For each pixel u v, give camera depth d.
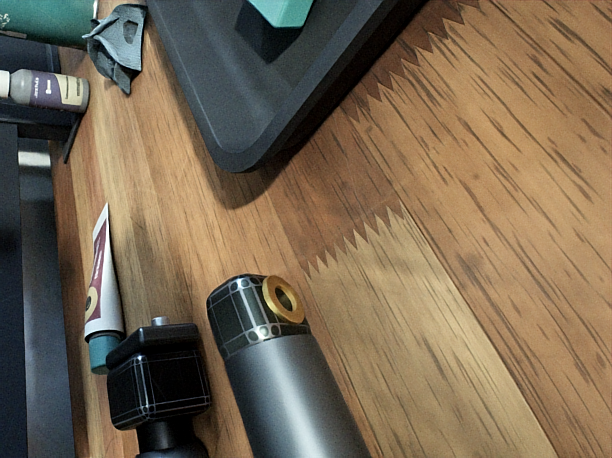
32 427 0.441
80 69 0.449
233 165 0.143
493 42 0.097
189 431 0.189
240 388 0.114
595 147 0.080
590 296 0.079
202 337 0.202
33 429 0.440
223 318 0.124
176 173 0.235
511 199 0.092
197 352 0.196
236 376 0.116
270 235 0.161
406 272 0.112
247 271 0.173
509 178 0.092
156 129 0.262
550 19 0.087
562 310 0.083
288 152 0.155
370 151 0.124
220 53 0.188
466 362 0.098
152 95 0.271
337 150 0.135
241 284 0.123
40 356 0.484
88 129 0.408
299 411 0.103
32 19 0.382
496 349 0.093
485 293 0.095
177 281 0.227
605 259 0.078
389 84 0.120
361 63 0.118
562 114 0.085
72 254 0.441
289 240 0.152
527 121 0.090
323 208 0.139
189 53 0.187
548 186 0.086
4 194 0.383
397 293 0.114
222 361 0.186
